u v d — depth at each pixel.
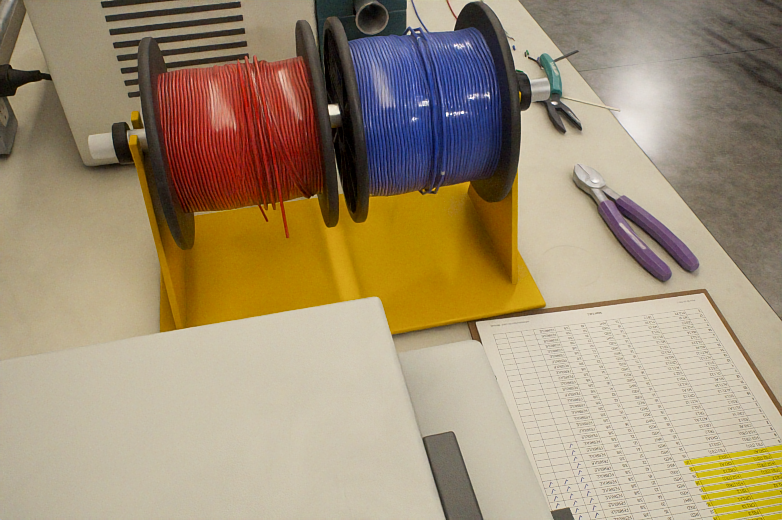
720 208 2.153
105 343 0.366
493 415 0.392
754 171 2.285
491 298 0.646
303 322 0.375
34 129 0.868
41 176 0.799
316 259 0.684
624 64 2.785
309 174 0.543
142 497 0.304
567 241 0.716
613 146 0.833
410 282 0.661
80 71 0.716
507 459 0.372
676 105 2.570
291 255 0.689
